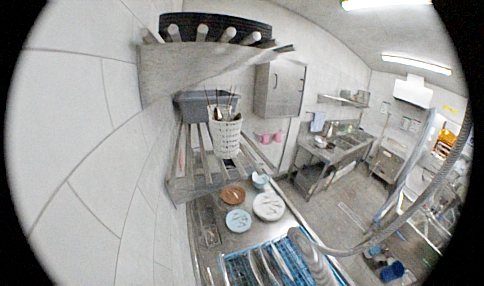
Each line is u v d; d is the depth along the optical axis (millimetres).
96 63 76
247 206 833
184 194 385
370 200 1517
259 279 320
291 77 1127
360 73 1879
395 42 608
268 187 1006
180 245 301
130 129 173
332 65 1521
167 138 458
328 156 1449
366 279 480
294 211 752
